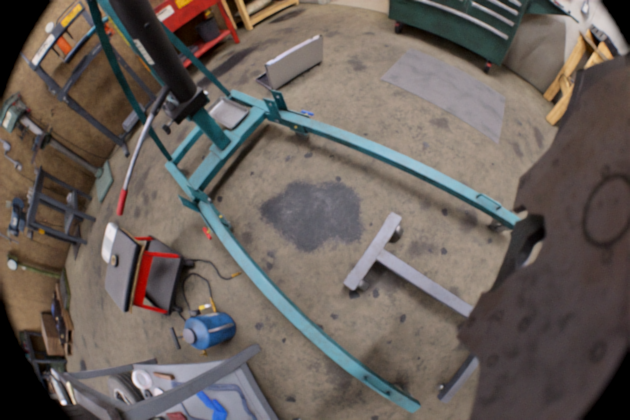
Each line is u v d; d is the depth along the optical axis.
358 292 0.845
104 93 1.102
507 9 0.586
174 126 1.384
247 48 1.651
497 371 0.080
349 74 1.298
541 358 0.052
